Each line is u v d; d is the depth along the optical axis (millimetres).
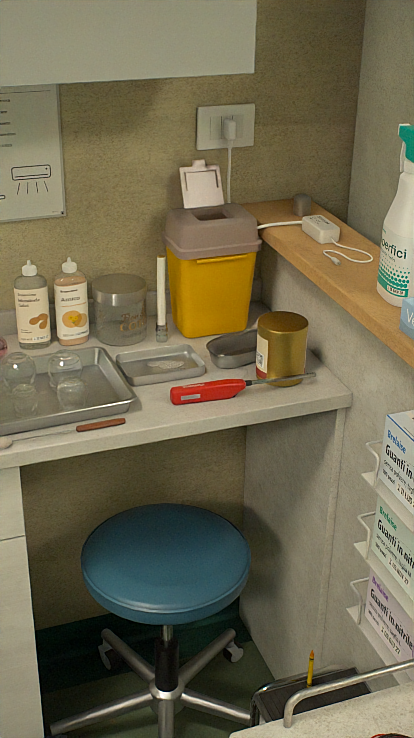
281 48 1834
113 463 2139
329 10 1833
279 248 1779
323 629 2004
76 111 1753
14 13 1348
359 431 1714
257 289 2044
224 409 1652
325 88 1904
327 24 1845
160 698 2066
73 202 1830
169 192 1889
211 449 2218
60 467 2095
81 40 1397
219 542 1928
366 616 1624
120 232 1892
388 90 1765
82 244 1875
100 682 2279
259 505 2216
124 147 1815
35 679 1787
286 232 1804
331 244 1752
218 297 1861
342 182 2016
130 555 1888
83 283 1809
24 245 1835
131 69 1441
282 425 2007
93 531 1987
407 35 1679
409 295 1496
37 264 1862
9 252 1831
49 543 2179
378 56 1781
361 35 1879
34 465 2069
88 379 1736
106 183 1836
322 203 2022
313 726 1112
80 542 2208
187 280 1819
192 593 1802
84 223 1857
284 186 1972
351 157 1996
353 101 1939
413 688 1166
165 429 1605
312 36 1845
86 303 1835
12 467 1558
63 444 1549
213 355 1773
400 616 1506
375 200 1871
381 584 1552
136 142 1819
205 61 1475
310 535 1952
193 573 1843
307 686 1748
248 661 2347
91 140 1787
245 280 1863
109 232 1884
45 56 1389
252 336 1857
